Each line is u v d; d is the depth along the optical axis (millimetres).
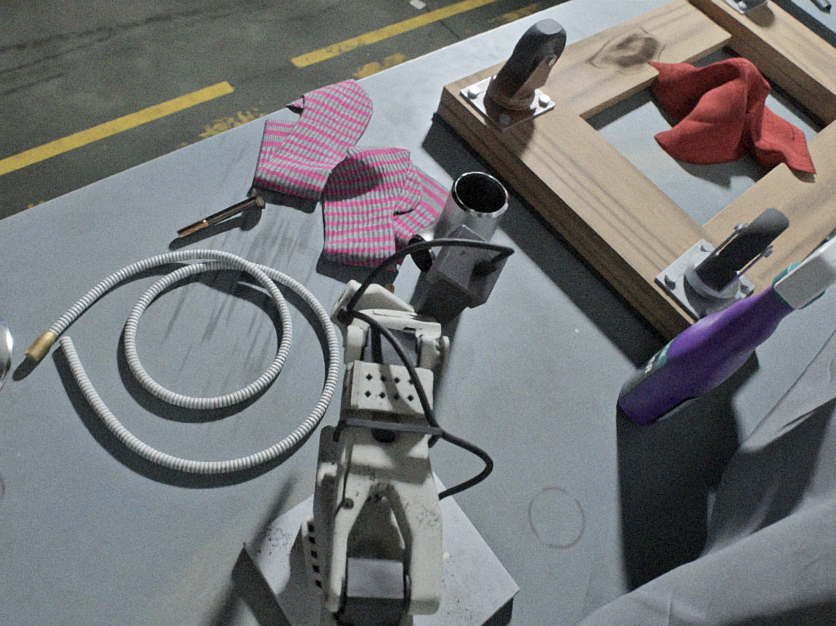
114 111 1797
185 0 2117
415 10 2355
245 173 685
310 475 530
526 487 564
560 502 563
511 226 725
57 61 1854
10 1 1947
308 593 469
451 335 631
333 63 2100
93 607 447
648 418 600
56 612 441
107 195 634
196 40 2023
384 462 332
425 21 2330
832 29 1161
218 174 677
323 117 745
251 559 487
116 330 561
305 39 2136
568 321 671
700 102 843
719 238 745
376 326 359
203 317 586
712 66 848
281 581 469
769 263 741
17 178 1613
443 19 2361
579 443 598
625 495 579
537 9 2532
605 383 639
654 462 604
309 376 577
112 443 510
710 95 837
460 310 421
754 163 886
